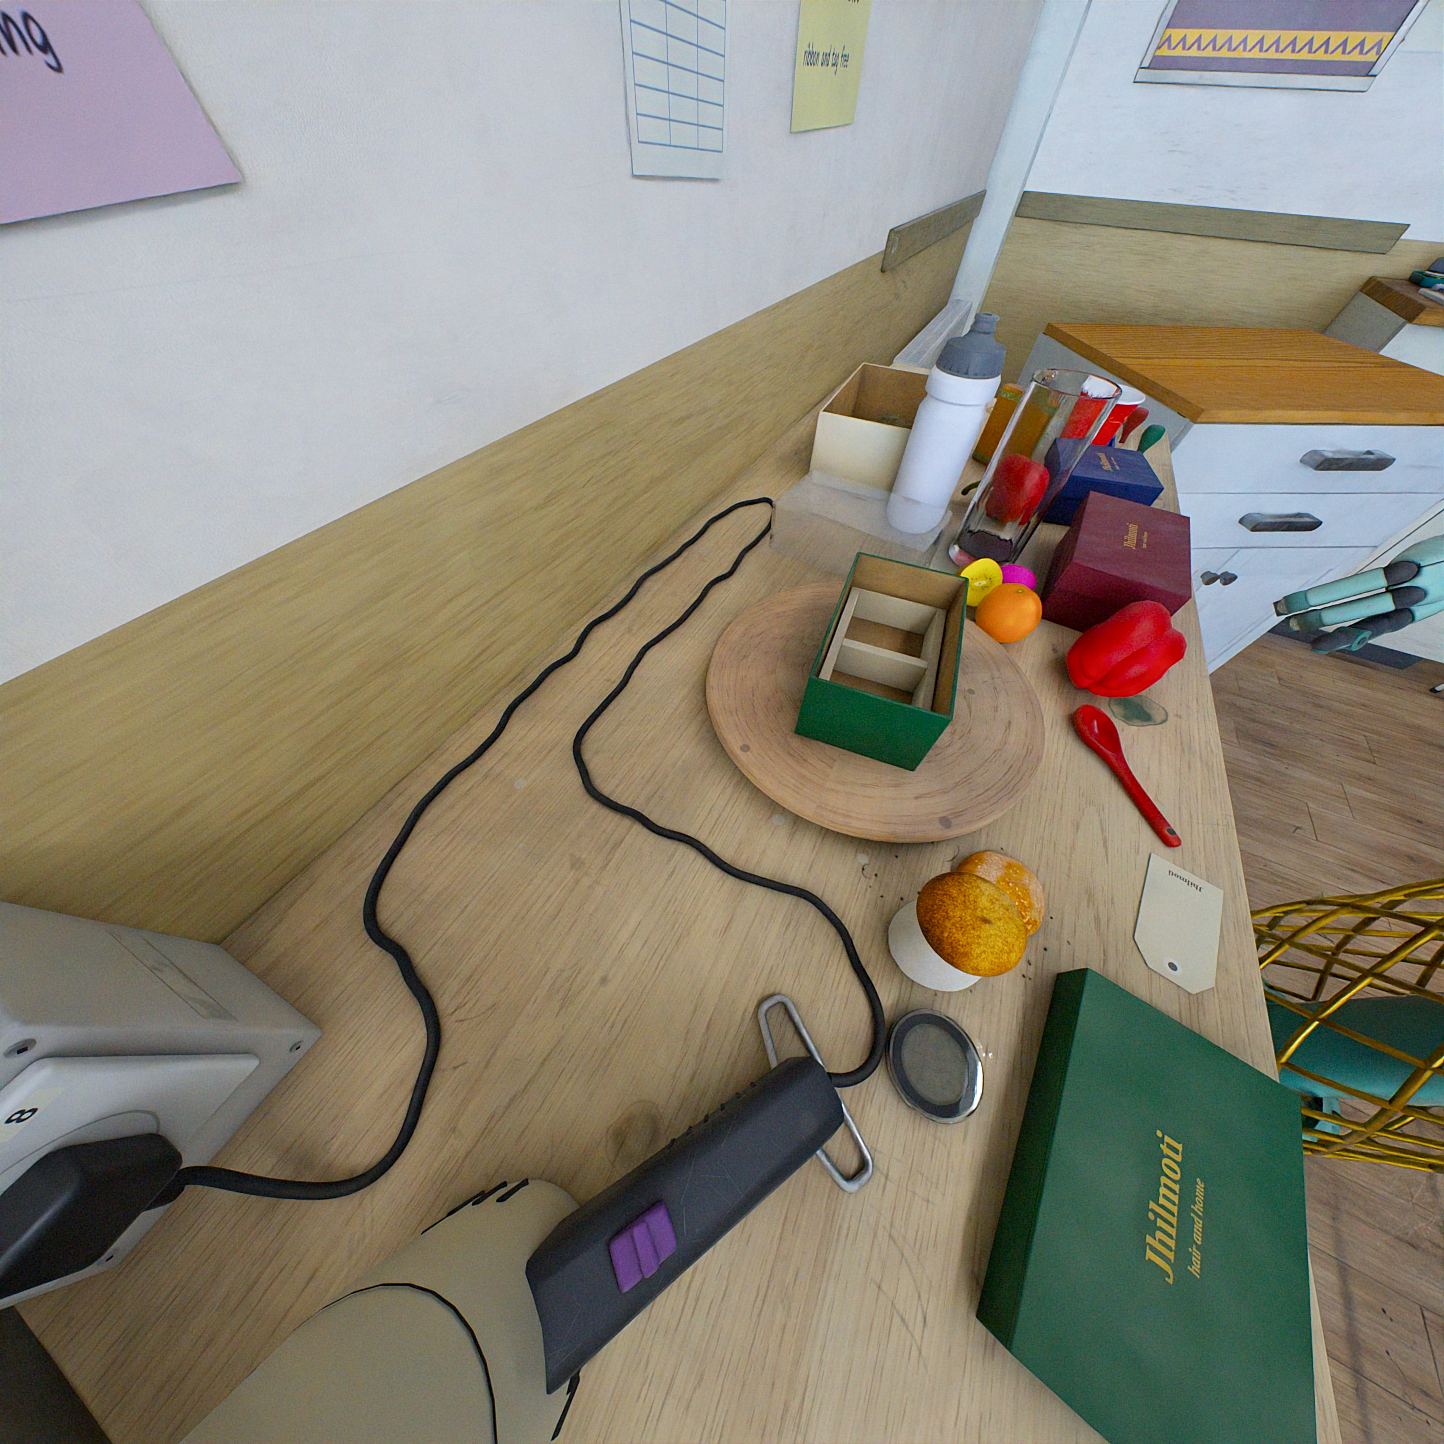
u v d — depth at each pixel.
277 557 0.230
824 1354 0.192
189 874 0.250
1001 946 0.210
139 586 0.193
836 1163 0.227
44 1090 0.145
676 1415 0.181
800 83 0.438
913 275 1.069
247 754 0.252
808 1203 0.218
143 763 0.216
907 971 0.262
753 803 0.344
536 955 0.278
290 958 0.272
